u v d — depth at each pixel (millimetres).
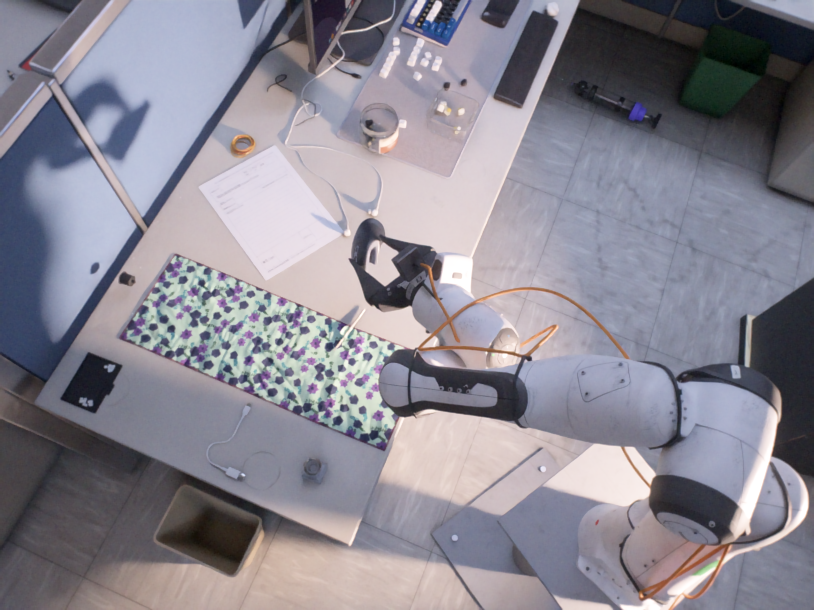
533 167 2481
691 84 2525
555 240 2362
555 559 1303
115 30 1148
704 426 724
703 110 2619
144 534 1893
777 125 2637
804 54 2572
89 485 1937
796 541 1997
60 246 1233
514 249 2337
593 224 2399
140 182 1408
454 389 860
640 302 2285
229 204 1492
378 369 1360
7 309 1158
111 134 1250
